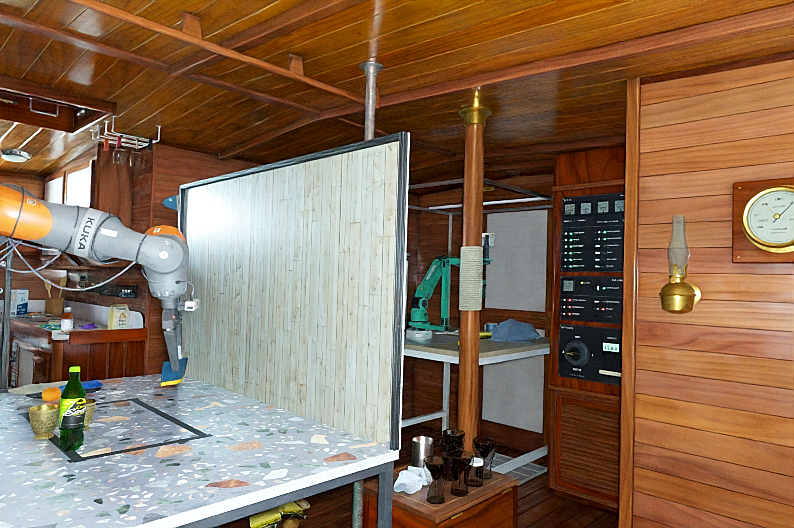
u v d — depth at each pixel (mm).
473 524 1987
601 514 3007
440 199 4683
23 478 1286
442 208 4219
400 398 1590
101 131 2989
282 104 2602
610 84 2075
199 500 1192
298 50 1939
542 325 3998
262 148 3372
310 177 1955
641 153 1987
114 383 2395
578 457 3086
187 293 2650
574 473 3100
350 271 1775
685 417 1847
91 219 1433
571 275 3177
